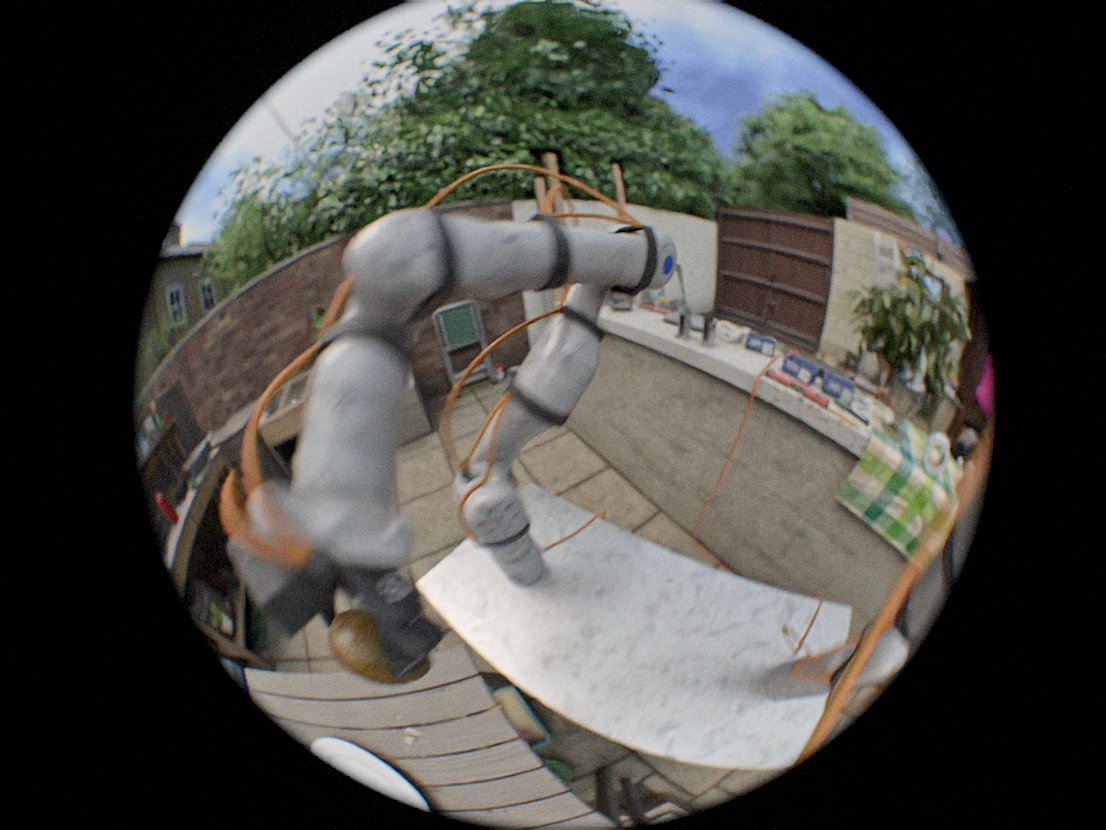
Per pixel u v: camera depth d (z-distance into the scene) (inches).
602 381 57.99
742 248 142.67
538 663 13.84
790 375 25.69
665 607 16.90
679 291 156.59
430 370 98.71
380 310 5.62
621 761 11.71
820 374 24.34
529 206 88.76
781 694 5.71
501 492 13.75
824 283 100.92
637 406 50.75
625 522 53.01
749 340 31.84
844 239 73.31
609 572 20.57
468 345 103.35
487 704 9.76
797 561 25.53
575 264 9.13
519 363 119.96
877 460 13.55
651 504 56.02
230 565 19.53
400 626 4.07
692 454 41.87
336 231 54.72
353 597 3.85
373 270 4.52
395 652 3.75
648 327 41.47
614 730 8.25
